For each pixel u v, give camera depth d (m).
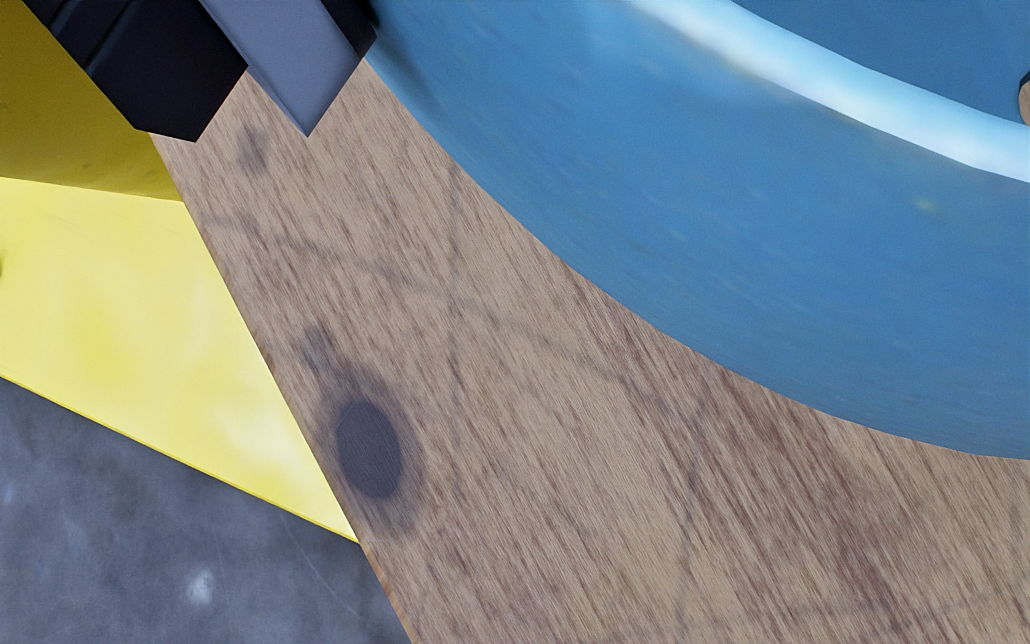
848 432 0.310
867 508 0.310
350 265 0.335
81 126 0.910
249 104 0.341
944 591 0.306
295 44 0.118
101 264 1.229
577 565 0.323
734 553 0.316
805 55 0.097
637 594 0.320
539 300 0.325
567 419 0.324
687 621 0.318
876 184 0.100
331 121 0.336
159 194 1.074
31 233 1.244
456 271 0.330
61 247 1.237
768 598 0.314
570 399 0.324
